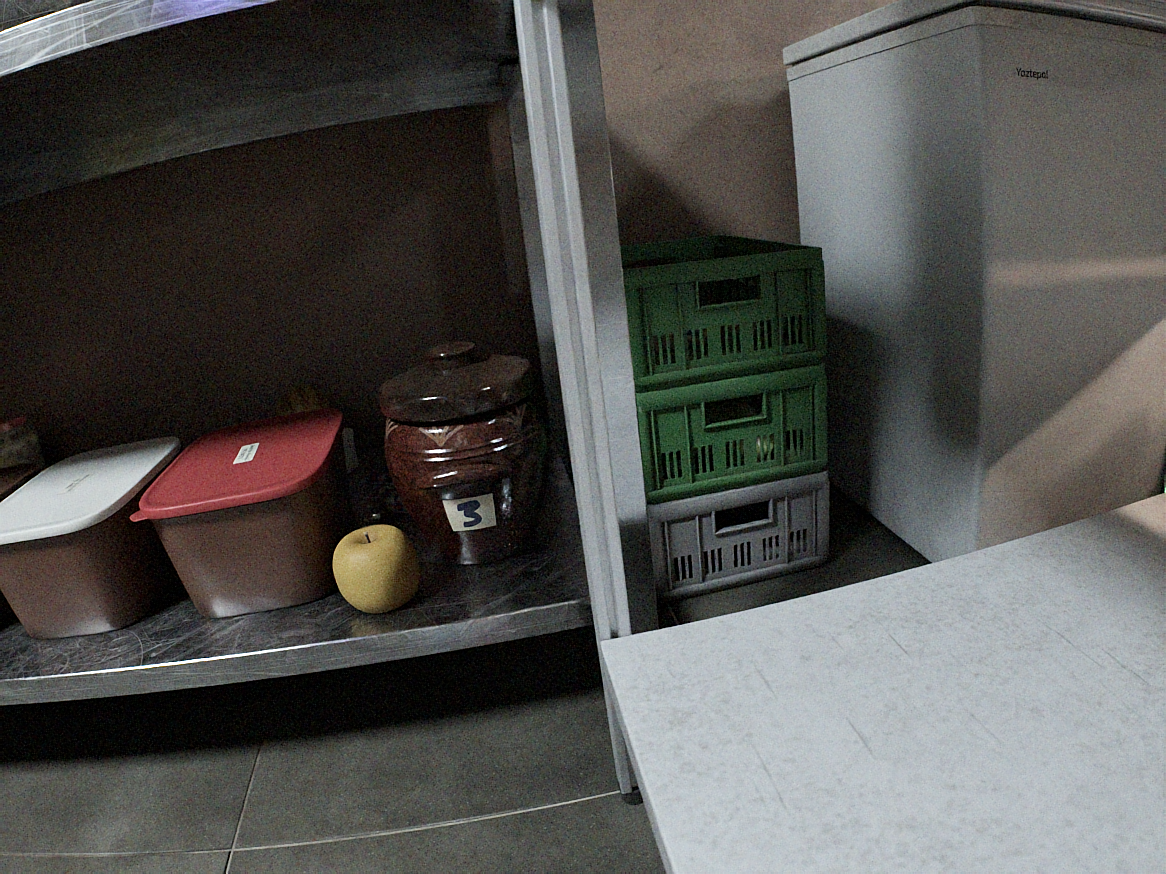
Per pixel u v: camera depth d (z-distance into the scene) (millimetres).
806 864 390
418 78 1185
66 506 748
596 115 627
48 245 1133
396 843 689
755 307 991
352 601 762
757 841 414
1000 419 912
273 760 818
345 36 821
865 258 1134
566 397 576
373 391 1355
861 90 1031
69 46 494
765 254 965
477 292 1342
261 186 1200
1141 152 842
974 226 848
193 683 708
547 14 485
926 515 1079
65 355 1199
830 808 430
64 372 1207
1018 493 958
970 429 936
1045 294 871
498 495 815
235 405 1304
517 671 975
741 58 1305
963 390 938
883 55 950
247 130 1111
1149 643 514
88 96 774
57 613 732
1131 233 876
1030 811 391
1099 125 816
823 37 1098
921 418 1055
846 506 1340
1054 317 885
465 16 830
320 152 1206
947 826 396
